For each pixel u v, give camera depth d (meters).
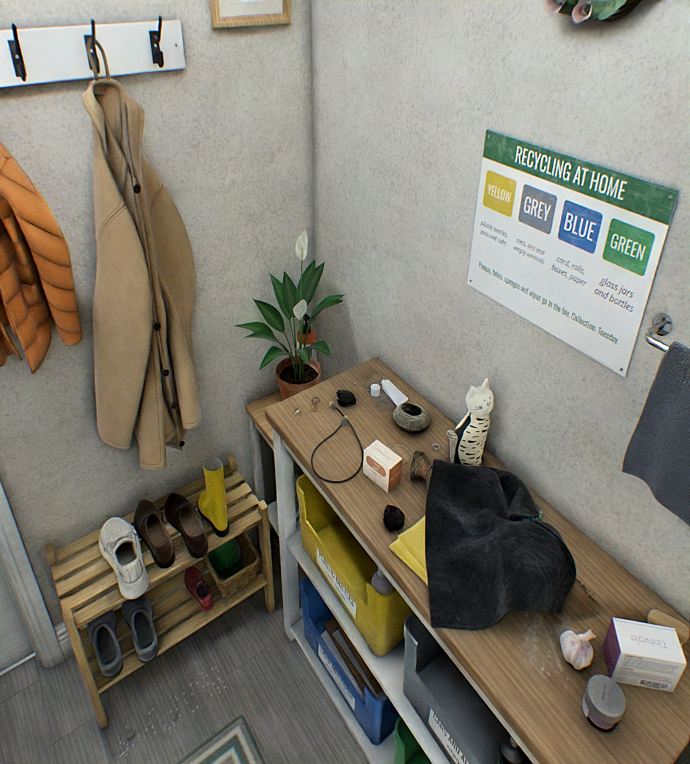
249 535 2.239
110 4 1.286
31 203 1.201
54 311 1.361
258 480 2.071
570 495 1.244
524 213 1.149
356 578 1.618
